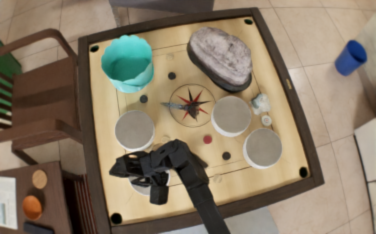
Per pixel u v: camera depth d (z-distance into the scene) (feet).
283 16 6.371
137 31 3.383
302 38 6.135
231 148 2.917
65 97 3.939
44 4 6.516
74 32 6.082
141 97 3.079
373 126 4.255
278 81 3.217
